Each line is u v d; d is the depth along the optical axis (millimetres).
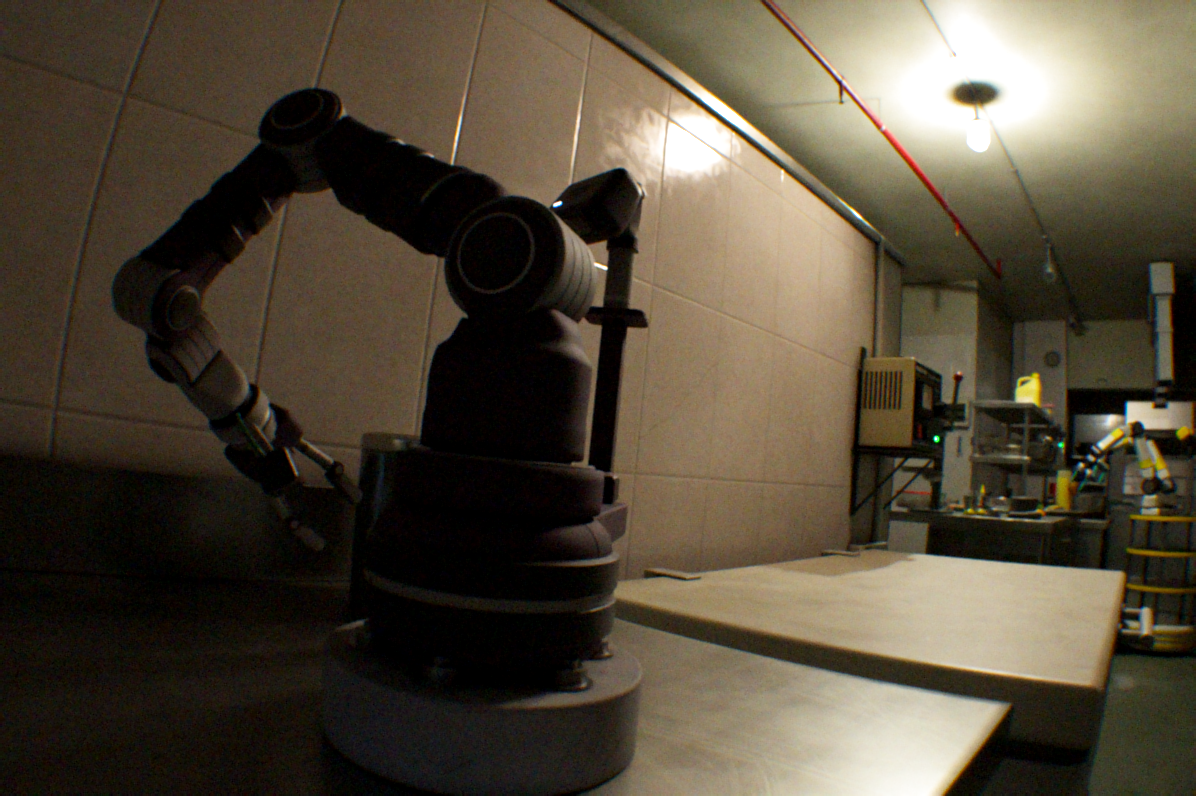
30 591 403
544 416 340
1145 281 6694
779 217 1457
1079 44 3145
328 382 716
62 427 501
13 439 465
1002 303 8514
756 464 1375
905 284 8272
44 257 485
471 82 853
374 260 757
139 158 549
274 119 401
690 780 317
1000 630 693
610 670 351
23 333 472
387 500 586
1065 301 7983
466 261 352
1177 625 3486
